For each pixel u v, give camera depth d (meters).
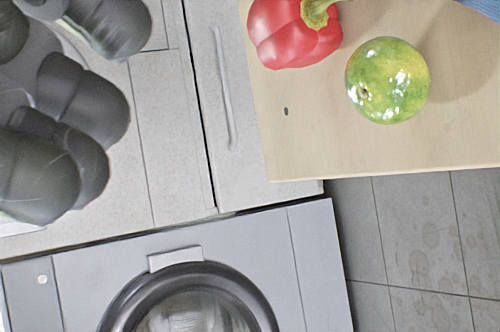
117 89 0.161
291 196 2.371
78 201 0.143
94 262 2.106
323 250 2.395
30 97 0.152
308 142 0.798
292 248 2.353
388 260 2.247
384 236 2.246
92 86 0.157
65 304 2.070
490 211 1.856
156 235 2.180
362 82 0.600
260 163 2.333
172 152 2.228
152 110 2.209
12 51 0.149
